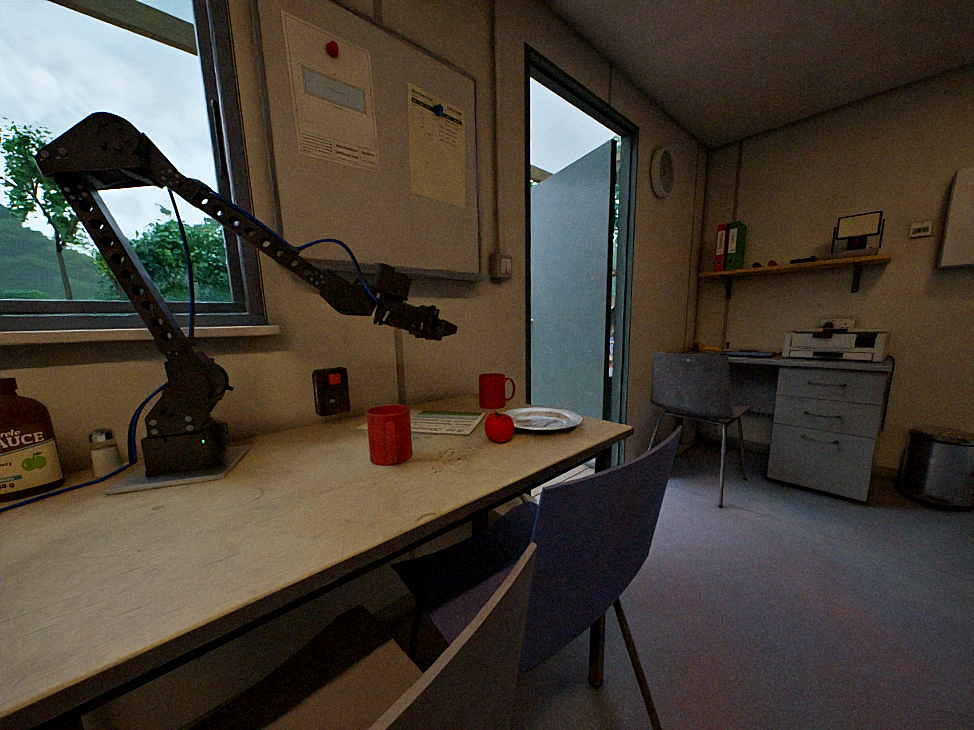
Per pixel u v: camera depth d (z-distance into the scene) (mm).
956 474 1744
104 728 732
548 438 776
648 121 1955
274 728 484
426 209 1084
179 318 745
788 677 975
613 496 489
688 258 2544
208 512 499
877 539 1557
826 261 2004
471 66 1154
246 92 776
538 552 440
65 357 644
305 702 514
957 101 1770
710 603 1232
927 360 1942
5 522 485
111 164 530
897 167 1937
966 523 1658
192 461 620
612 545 540
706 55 1630
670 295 2403
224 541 430
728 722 871
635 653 772
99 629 308
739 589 1292
